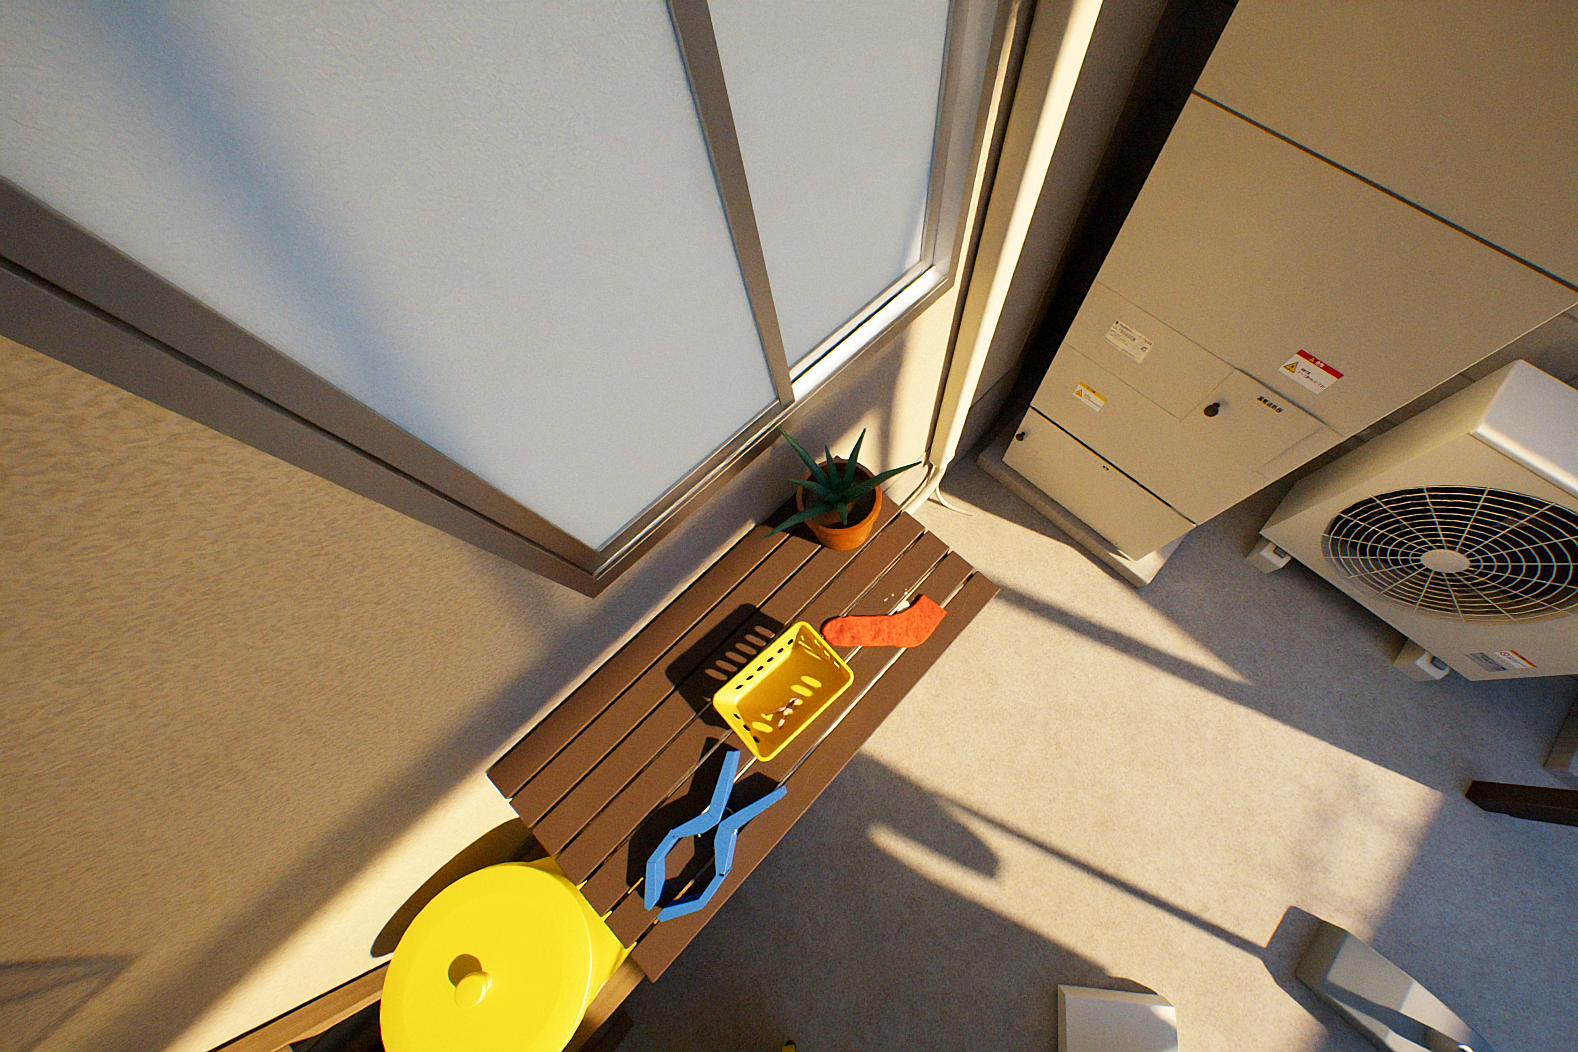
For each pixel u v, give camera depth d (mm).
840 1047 1318
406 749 610
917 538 928
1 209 204
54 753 338
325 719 488
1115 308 1078
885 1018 1339
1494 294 683
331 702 480
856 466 818
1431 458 1186
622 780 780
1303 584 1741
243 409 292
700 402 608
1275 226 792
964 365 1070
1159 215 893
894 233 714
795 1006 1345
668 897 731
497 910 842
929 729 1573
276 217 264
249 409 294
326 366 320
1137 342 1099
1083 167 954
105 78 205
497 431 437
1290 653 1664
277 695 433
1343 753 1567
